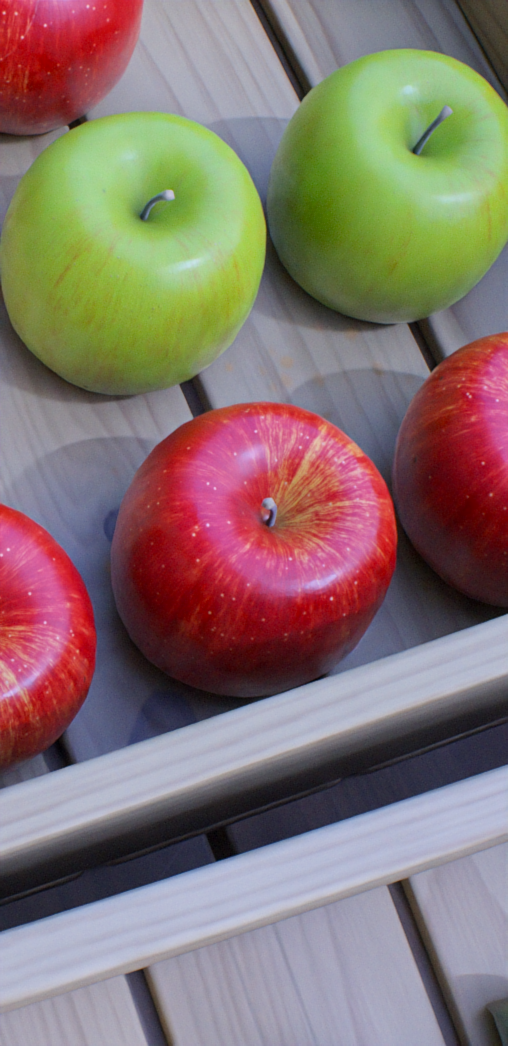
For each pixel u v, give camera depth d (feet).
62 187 1.359
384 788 1.466
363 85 1.424
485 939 1.401
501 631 1.102
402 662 1.088
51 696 1.236
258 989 1.368
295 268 1.536
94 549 1.482
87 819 1.035
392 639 1.483
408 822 1.052
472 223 1.410
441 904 1.407
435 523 1.391
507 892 1.416
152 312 1.362
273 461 1.311
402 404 1.563
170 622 1.310
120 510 1.371
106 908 1.016
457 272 1.450
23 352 1.540
